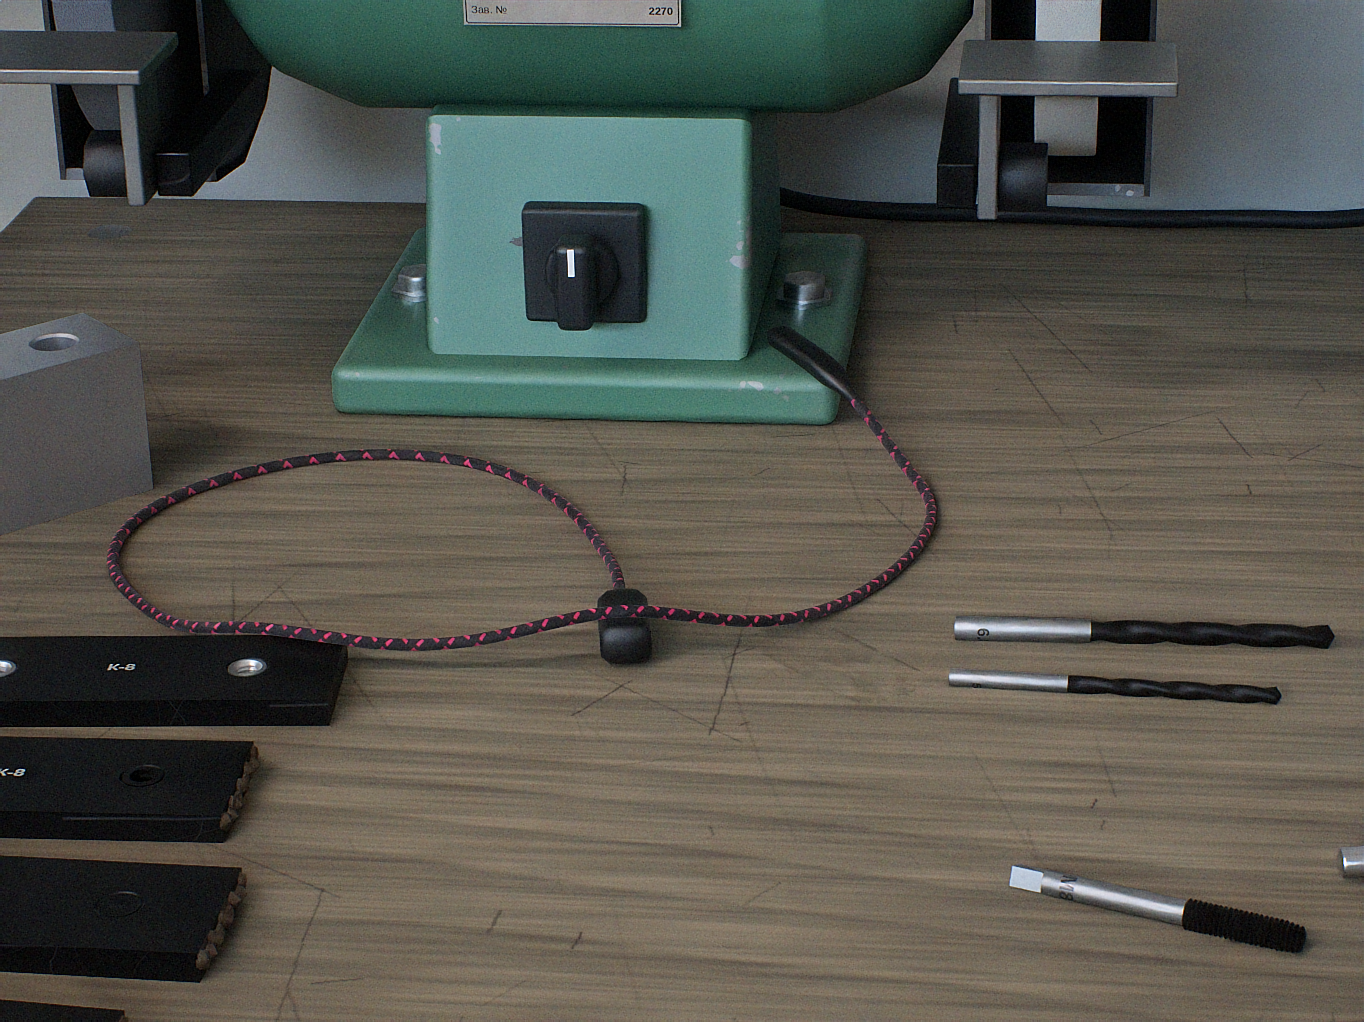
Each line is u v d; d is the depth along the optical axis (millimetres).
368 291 1189
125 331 1157
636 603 907
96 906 773
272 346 1139
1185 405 1068
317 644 900
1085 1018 732
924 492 999
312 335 1148
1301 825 810
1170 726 860
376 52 1045
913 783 835
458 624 928
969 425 1057
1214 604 929
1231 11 1228
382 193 1300
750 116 1059
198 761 838
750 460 1034
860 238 1179
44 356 994
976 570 954
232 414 1081
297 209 1279
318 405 1087
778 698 881
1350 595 932
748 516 994
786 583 948
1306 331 1129
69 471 1002
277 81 1286
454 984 751
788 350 1055
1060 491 1006
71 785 828
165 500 1008
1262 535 972
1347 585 938
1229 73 1238
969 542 972
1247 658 896
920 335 1134
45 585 959
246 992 750
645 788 836
